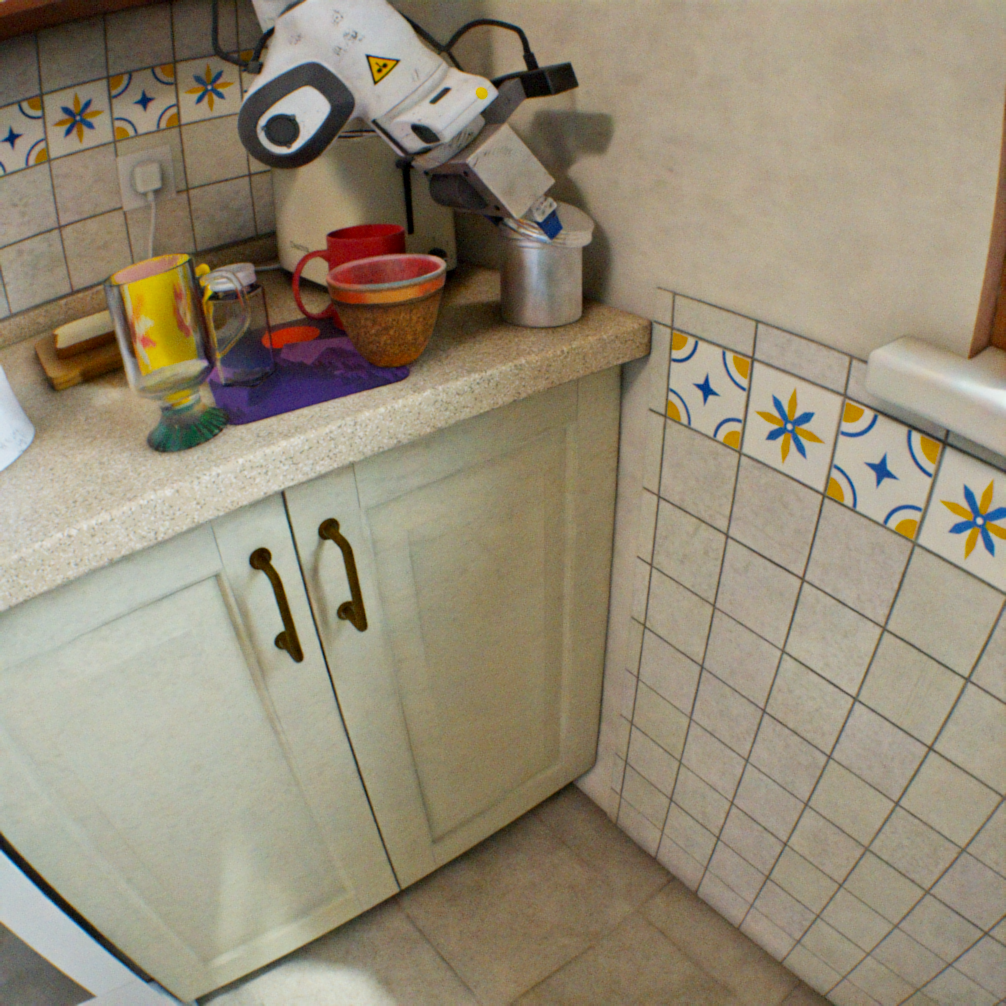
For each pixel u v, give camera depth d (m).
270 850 0.758
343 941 1.006
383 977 0.954
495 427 0.703
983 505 0.490
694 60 0.545
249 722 0.665
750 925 0.969
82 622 0.500
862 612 0.629
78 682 0.517
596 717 1.100
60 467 0.504
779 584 0.707
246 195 0.959
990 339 0.485
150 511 0.467
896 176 0.453
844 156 0.480
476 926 1.038
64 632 0.492
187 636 0.575
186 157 0.870
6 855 0.522
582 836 1.185
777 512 0.677
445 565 0.742
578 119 0.686
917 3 0.364
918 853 0.649
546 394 0.727
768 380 0.628
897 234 0.474
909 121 0.422
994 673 0.521
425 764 0.881
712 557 0.775
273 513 0.583
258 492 0.521
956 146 0.401
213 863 0.706
